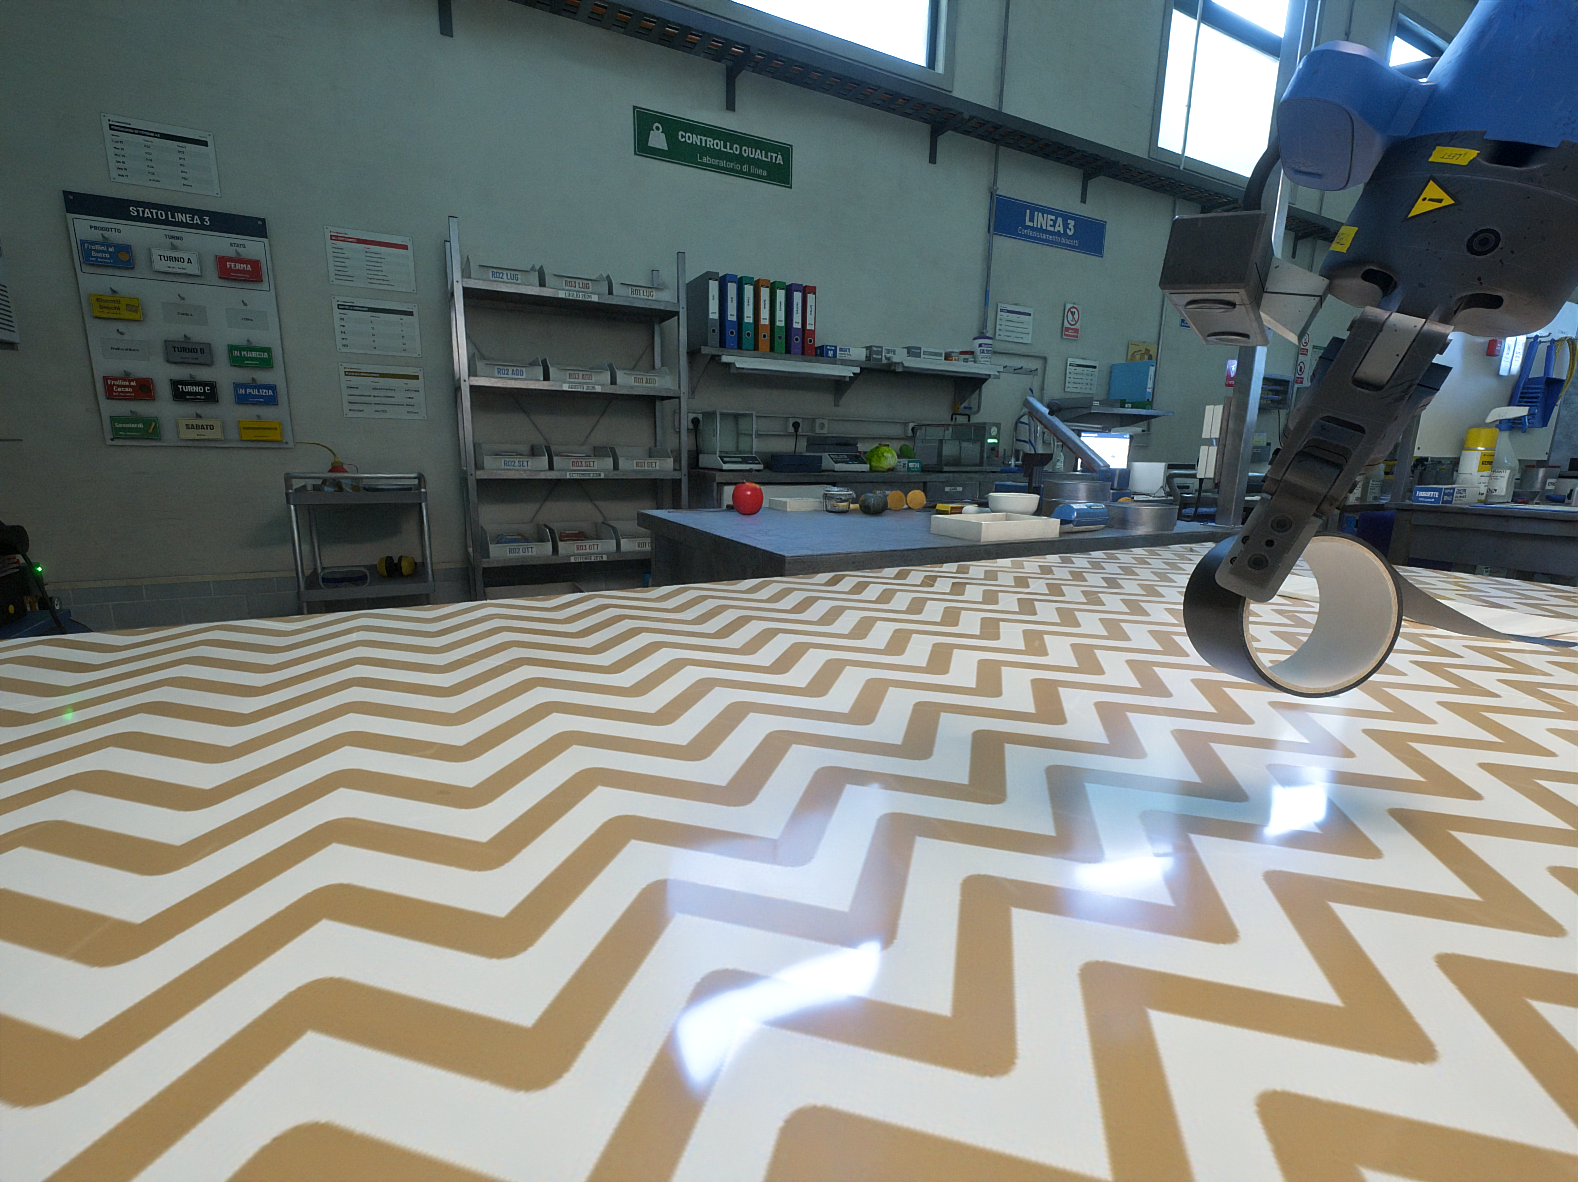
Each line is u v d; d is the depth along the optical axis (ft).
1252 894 0.876
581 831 0.987
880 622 2.226
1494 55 0.750
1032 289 14.319
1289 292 0.925
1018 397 14.680
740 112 10.926
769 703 1.498
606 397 10.743
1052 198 14.126
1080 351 15.269
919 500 6.250
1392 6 18.197
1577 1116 0.586
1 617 6.197
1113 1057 0.635
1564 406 16.483
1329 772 1.223
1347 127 0.842
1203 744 1.331
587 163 10.052
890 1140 0.554
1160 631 2.185
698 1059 0.624
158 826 0.978
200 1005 0.672
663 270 10.823
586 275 10.320
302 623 2.070
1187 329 16.778
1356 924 0.823
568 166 9.945
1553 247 0.747
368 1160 0.530
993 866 0.924
